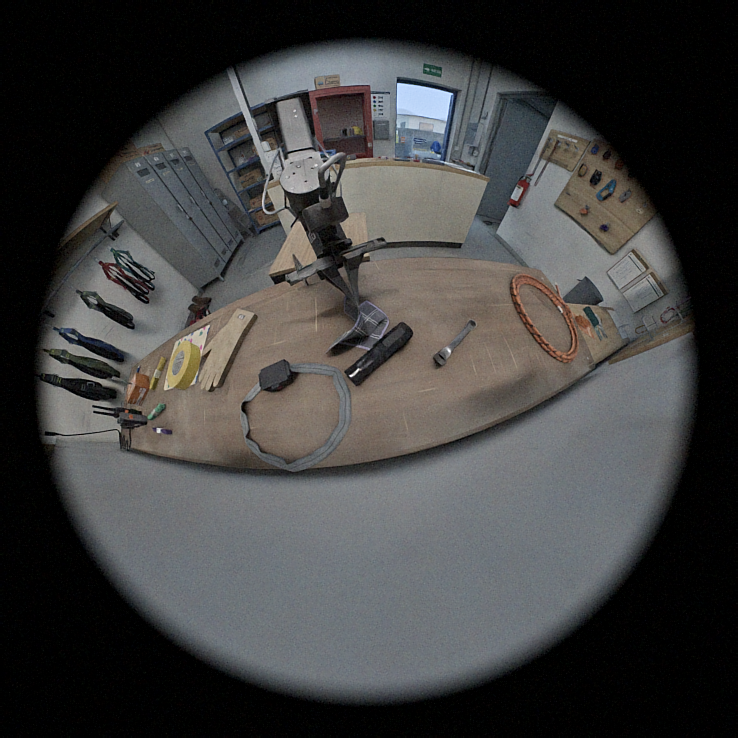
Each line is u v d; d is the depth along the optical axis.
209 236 1.152
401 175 0.736
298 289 0.365
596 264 0.475
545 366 0.265
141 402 0.295
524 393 0.252
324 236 0.175
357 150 1.219
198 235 0.977
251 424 0.267
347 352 0.301
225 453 0.249
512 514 0.056
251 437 0.259
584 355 0.262
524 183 0.670
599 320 0.369
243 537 0.068
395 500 0.131
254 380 0.295
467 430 0.244
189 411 0.281
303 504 0.140
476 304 0.324
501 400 0.254
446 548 0.054
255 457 0.247
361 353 0.299
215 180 0.957
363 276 0.363
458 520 0.075
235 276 1.592
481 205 1.747
